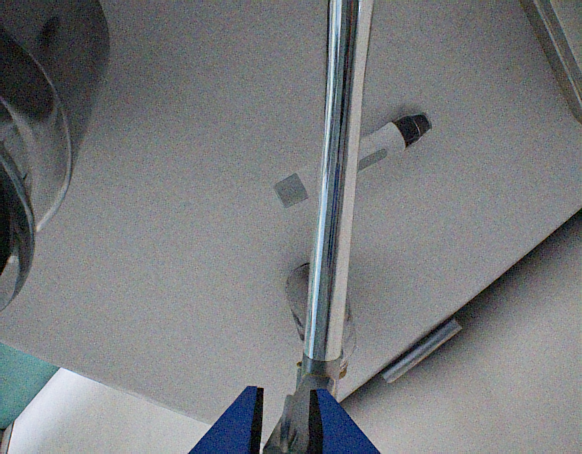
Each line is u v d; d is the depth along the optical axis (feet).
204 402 1.461
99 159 0.990
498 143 1.110
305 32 0.913
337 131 0.689
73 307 1.190
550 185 1.201
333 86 0.676
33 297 1.156
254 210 1.114
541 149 1.137
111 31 0.859
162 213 1.082
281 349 1.379
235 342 1.337
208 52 0.907
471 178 1.153
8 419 4.402
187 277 1.190
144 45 0.882
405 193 1.149
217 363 1.373
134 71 0.905
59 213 1.043
